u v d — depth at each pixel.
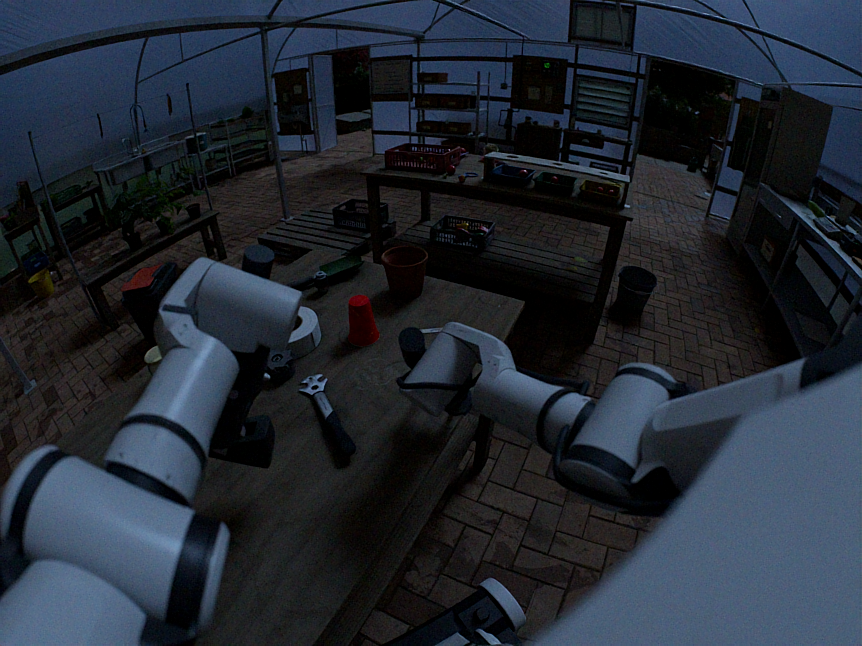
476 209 3.957
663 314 2.415
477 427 1.377
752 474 0.061
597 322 2.075
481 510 1.344
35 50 1.007
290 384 0.798
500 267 2.397
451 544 1.229
